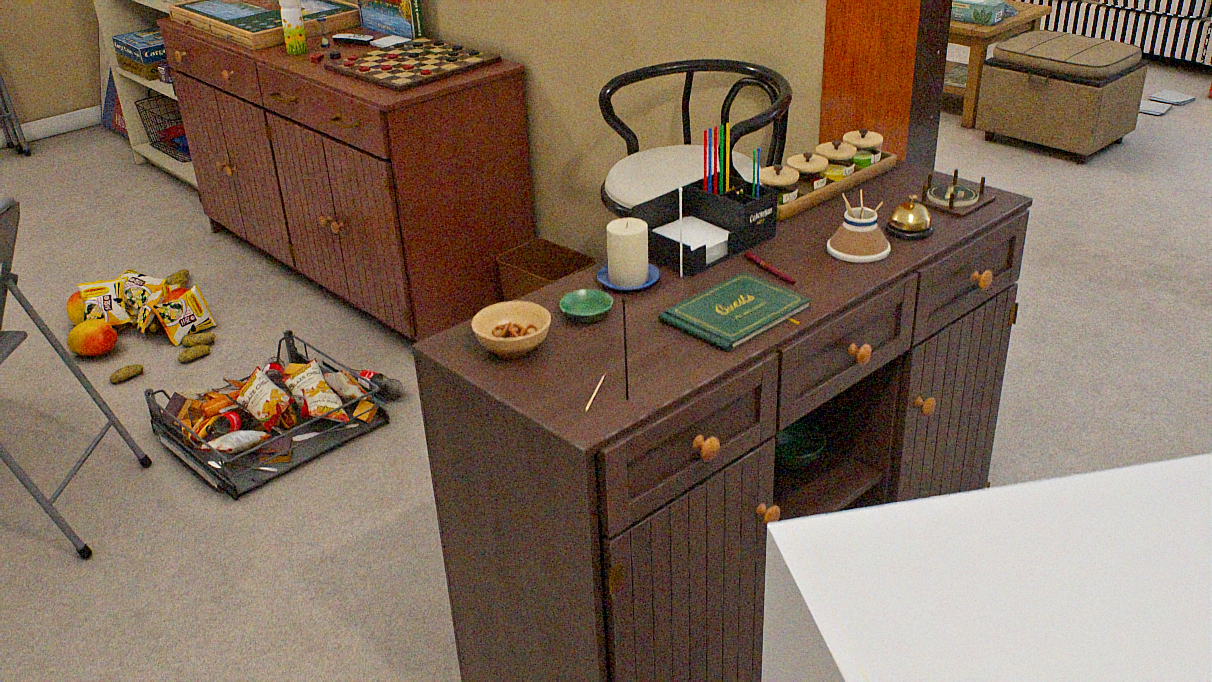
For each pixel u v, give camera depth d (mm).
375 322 3697
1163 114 5116
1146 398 3131
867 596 1210
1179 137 4865
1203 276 3745
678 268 1994
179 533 2785
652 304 1897
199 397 3133
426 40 3536
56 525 2832
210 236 4360
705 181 2089
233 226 4150
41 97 5409
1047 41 4731
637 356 1750
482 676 2112
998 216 2151
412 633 2453
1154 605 1181
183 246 4288
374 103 3069
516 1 3258
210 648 2438
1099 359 3318
